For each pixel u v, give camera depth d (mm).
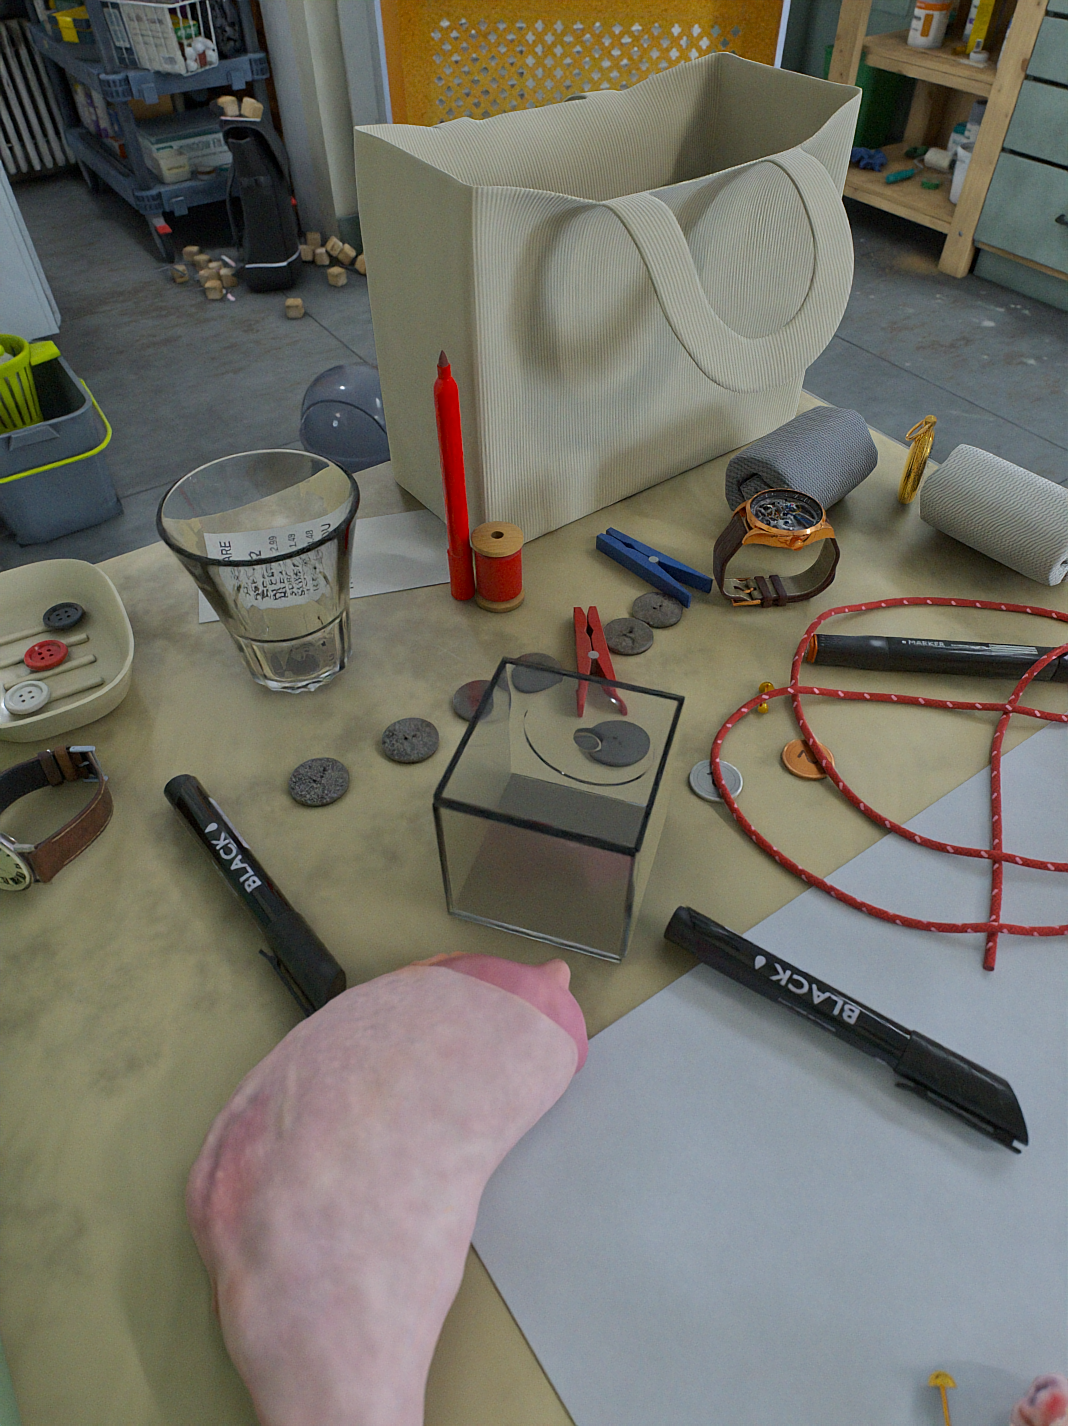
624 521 572
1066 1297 290
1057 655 463
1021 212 2759
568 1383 275
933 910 384
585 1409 271
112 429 2385
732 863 401
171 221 3379
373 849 407
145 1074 339
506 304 451
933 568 540
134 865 401
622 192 564
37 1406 272
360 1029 313
